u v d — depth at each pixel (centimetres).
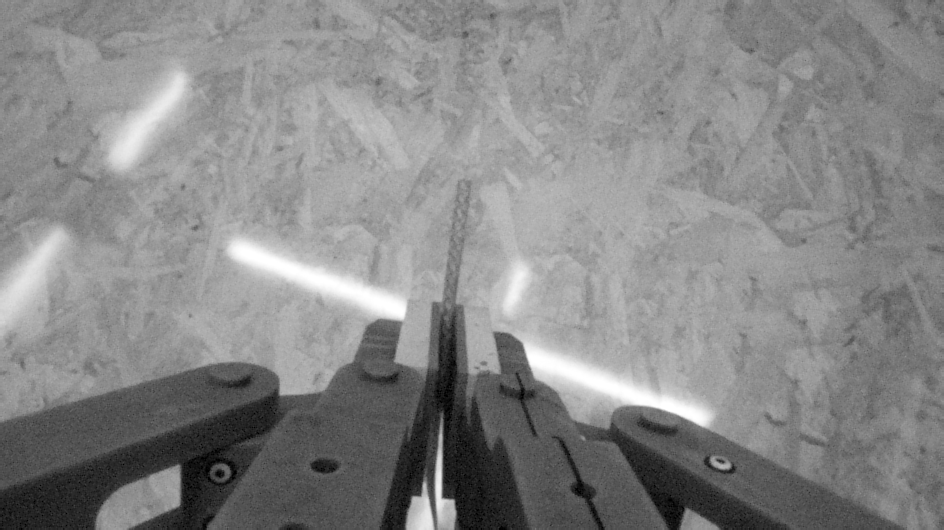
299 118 57.7
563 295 51.0
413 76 60.6
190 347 47.6
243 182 54.4
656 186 56.2
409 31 63.2
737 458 7.4
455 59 61.8
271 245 51.8
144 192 53.5
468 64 61.6
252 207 53.3
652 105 60.4
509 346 11.6
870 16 67.6
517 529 5.2
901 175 58.1
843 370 49.2
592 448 6.2
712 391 48.0
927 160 59.0
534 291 51.0
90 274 49.9
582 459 6.0
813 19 66.9
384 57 61.5
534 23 64.6
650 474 7.4
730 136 59.1
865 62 64.4
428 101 59.3
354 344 48.3
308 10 63.9
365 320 49.3
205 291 49.7
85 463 5.7
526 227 53.7
